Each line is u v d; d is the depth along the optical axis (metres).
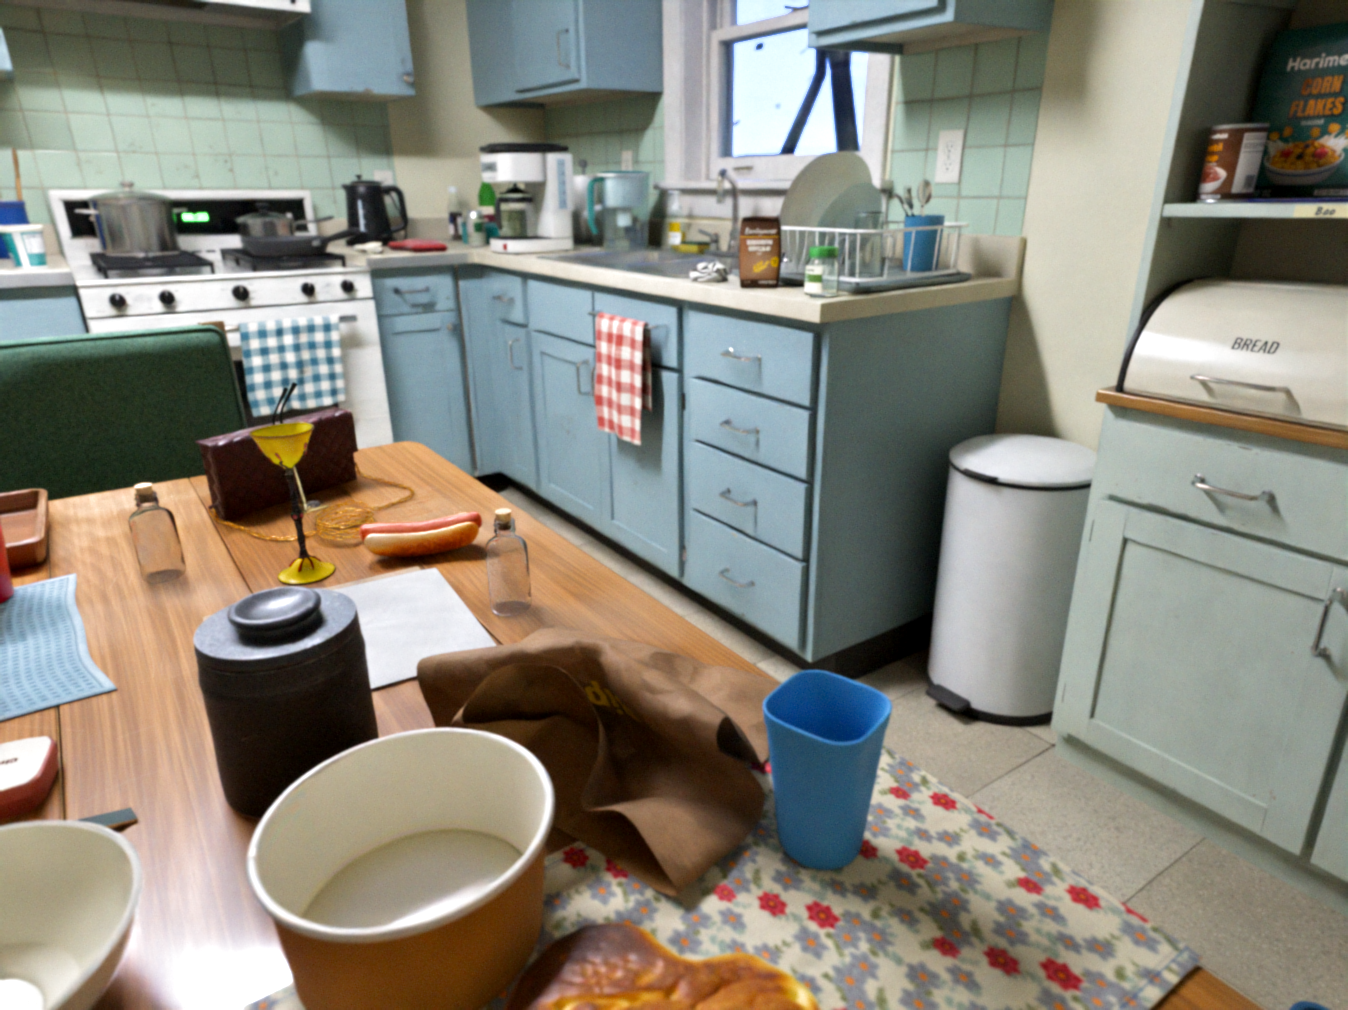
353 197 3.074
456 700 0.620
